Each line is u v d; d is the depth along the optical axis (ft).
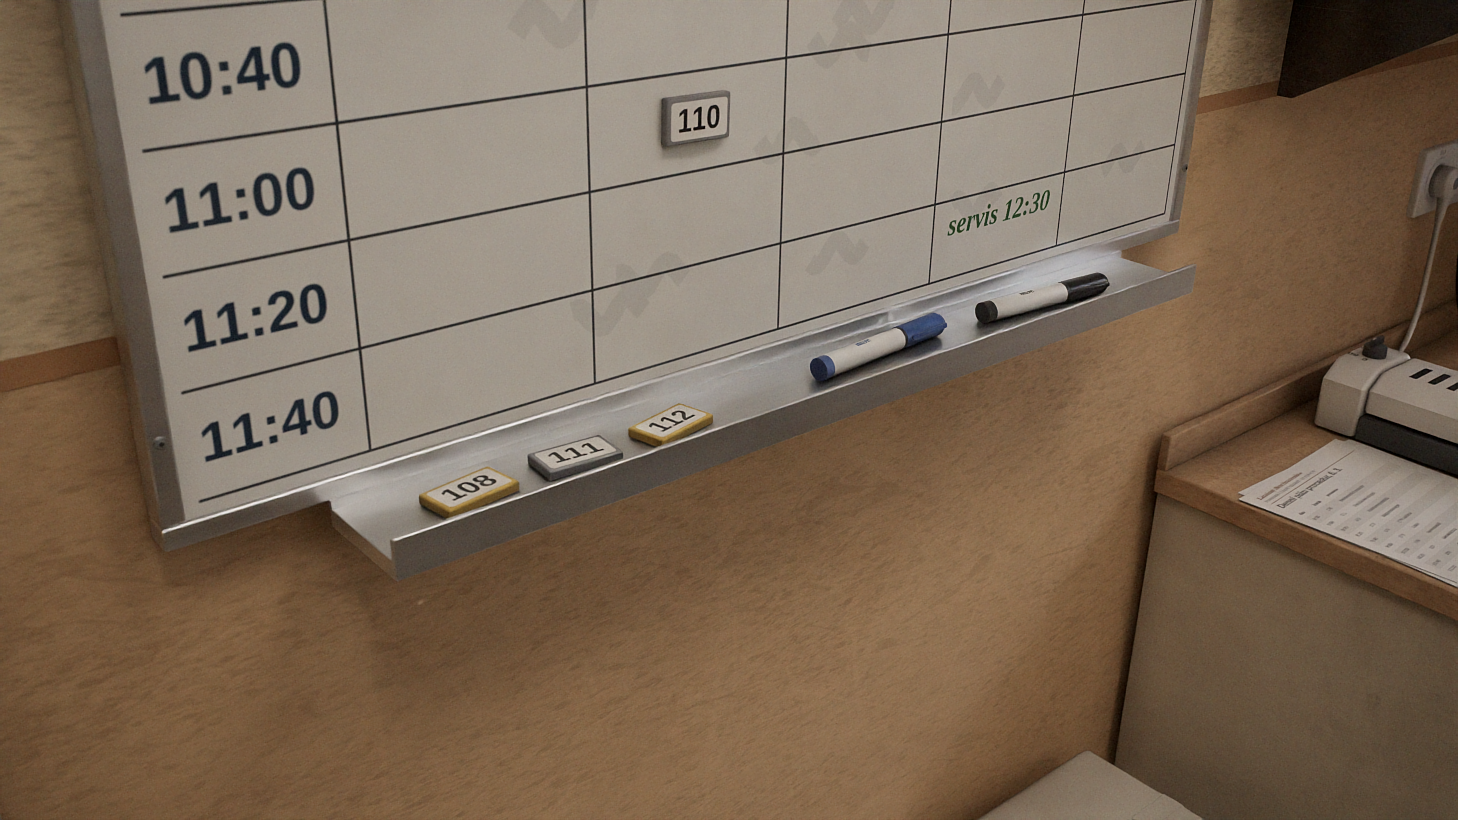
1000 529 4.352
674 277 3.045
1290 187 4.838
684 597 3.508
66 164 2.227
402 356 2.664
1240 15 4.283
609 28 2.725
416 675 3.031
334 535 2.779
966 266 3.697
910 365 3.242
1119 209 4.076
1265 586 4.611
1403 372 4.944
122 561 2.507
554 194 2.769
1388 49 4.237
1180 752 5.068
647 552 3.370
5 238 2.204
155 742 2.670
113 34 2.143
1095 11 3.698
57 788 2.569
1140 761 5.227
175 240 2.309
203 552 2.605
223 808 2.820
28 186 2.201
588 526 3.216
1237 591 4.700
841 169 3.272
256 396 2.495
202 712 2.715
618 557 3.312
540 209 2.759
